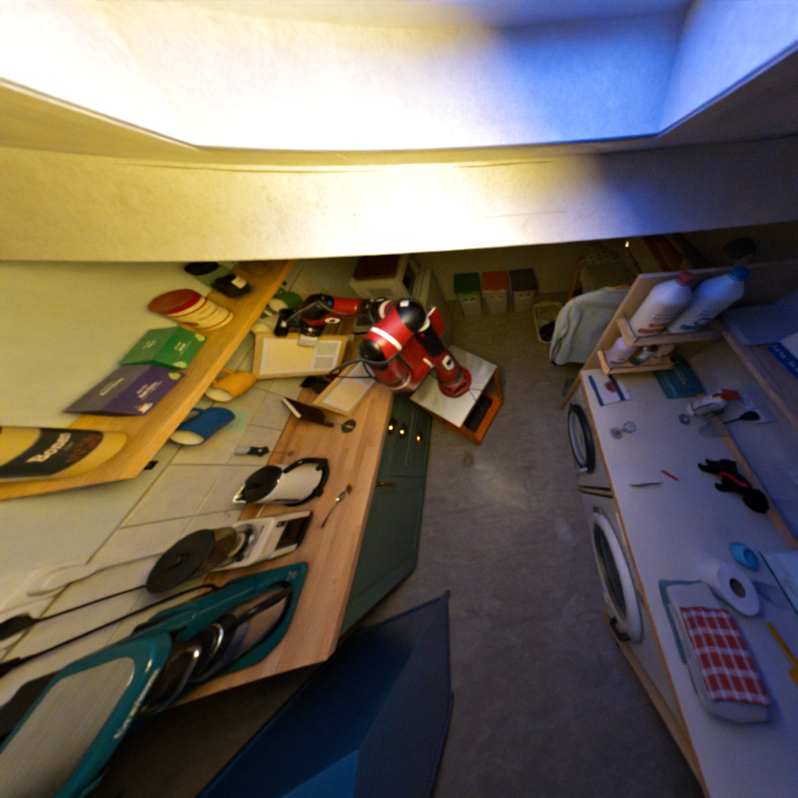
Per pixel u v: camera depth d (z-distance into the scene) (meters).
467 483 1.810
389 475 1.247
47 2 0.312
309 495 1.013
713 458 1.093
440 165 0.498
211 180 0.491
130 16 0.345
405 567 1.359
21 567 0.630
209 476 0.886
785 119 0.428
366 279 1.495
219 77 0.365
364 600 1.012
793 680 0.781
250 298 0.910
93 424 0.666
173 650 0.622
